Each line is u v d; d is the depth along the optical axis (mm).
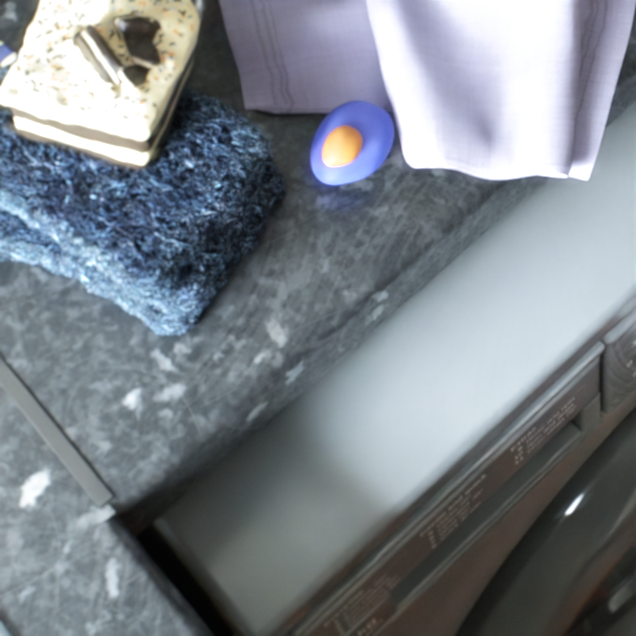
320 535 785
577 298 845
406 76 808
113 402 748
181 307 742
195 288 742
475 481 844
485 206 810
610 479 993
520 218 868
